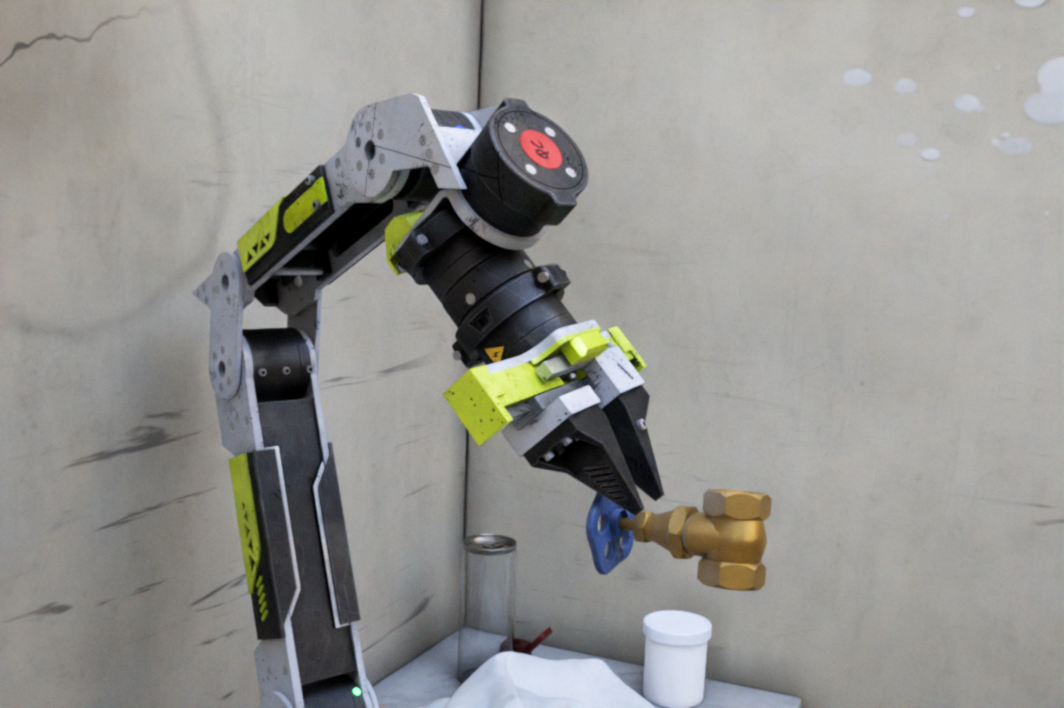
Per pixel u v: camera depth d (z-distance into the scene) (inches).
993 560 44.22
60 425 30.86
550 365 23.13
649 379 49.54
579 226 50.24
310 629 30.83
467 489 53.94
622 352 27.18
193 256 35.25
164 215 33.90
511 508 52.99
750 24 46.25
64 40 29.79
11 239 28.81
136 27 32.14
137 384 33.47
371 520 46.46
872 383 45.56
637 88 48.53
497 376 22.05
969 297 43.71
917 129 43.93
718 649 49.36
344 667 31.23
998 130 42.70
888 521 45.80
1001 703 44.56
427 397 49.95
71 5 29.90
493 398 21.27
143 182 32.98
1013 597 44.02
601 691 46.02
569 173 23.21
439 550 52.23
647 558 50.36
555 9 49.75
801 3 45.32
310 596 31.06
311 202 27.55
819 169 45.65
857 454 46.08
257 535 30.71
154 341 33.98
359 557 45.83
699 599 49.51
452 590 53.80
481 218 23.26
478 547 47.61
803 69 45.54
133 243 32.82
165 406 34.66
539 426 22.68
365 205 29.80
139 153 32.72
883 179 44.64
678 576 49.82
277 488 30.96
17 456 29.58
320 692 30.73
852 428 46.06
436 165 23.57
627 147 48.97
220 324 31.74
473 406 21.40
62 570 31.33
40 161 29.44
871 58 44.39
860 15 44.41
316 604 31.12
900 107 44.11
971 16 42.70
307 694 30.52
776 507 47.70
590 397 23.38
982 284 43.46
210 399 36.58
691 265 48.27
